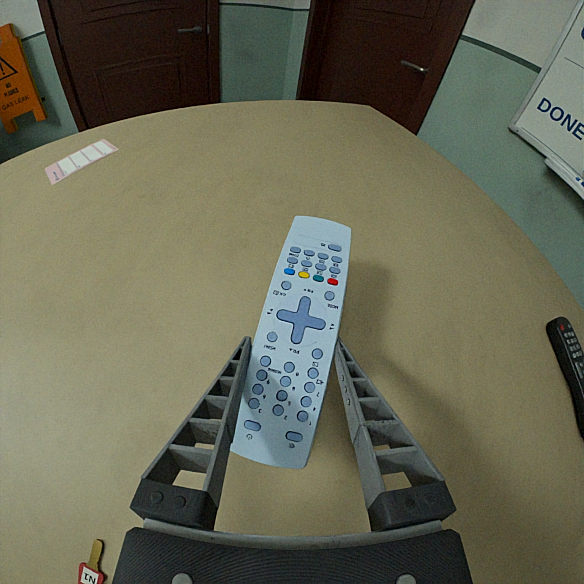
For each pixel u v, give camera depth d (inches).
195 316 8.74
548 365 9.07
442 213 14.67
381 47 29.99
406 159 18.68
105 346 7.61
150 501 2.36
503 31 12.00
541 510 5.06
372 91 36.77
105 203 11.59
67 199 11.61
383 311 9.77
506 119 17.07
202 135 16.68
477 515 5.40
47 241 9.77
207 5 33.60
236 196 12.67
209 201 12.24
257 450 5.23
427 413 7.59
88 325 7.90
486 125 19.53
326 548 2.07
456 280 11.35
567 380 8.28
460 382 8.33
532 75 12.20
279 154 15.79
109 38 31.33
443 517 2.21
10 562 2.62
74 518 4.35
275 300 6.60
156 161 14.17
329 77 45.41
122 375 7.19
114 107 45.17
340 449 6.81
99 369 7.14
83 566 3.48
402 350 8.90
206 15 35.94
